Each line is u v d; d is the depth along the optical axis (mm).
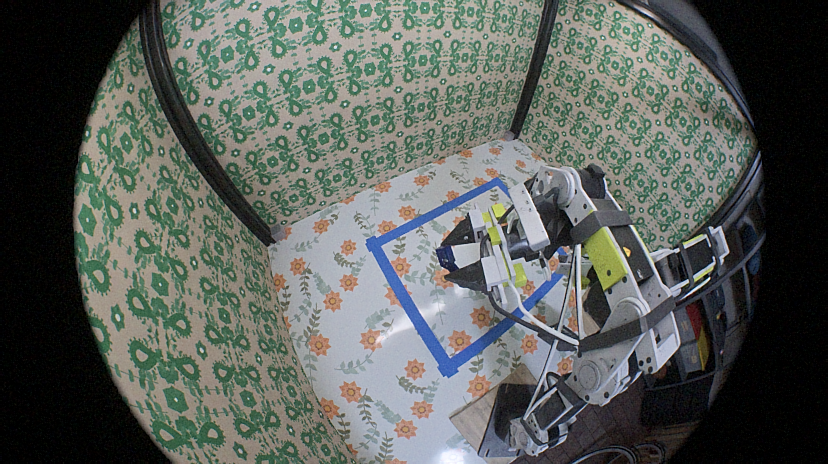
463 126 743
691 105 170
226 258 323
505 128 892
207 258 255
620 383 101
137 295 66
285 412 222
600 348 140
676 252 162
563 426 186
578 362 173
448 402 374
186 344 119
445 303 518
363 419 340
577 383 161
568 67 532
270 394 224
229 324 238
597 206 193
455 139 776
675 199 346
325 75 372
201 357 133
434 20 379
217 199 355
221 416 95
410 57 441
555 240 274
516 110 825
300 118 414
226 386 145
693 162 238
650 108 329
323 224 639
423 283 547
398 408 364
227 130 313
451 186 741
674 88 206
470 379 407
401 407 366
